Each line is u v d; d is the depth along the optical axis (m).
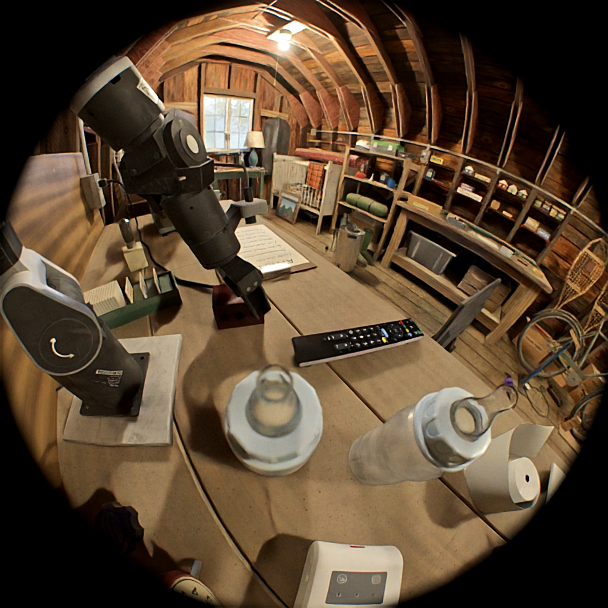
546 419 0.854
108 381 0.141
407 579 0.079
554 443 0.688
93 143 0.511
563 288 1.009
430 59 0.823
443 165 1.617
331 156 2.460
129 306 0.255
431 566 0.085
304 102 2.279
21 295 0.055
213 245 0.197
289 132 2.727
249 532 0.116
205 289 0.357
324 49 1.210
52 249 0.209
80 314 0.098
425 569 0.084
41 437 0.088
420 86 1.185
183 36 0.647
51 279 0.100
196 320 0.298
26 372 0.103
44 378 0.132
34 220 0.153
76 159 0.301
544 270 1.270
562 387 1.083
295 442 0.075
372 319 0.357
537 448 0.152
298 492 0.151
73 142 0.315
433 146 1.571
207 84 1.676
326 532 0.123
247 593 0.069
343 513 0.137
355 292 0.414
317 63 1.386
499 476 0.116
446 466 0.078
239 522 0.121
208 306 0.325
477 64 0.607
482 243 1.258
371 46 0.972
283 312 0.341
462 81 0.848
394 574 0.073
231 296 0.277
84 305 0.107
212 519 0.118
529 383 1.134
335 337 0.283
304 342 0.271
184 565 0.077
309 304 0.365
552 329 1.345
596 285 0.792
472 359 1.308
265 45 1.193
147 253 0.432
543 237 1.097
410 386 0.258
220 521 0.120
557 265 1.129
